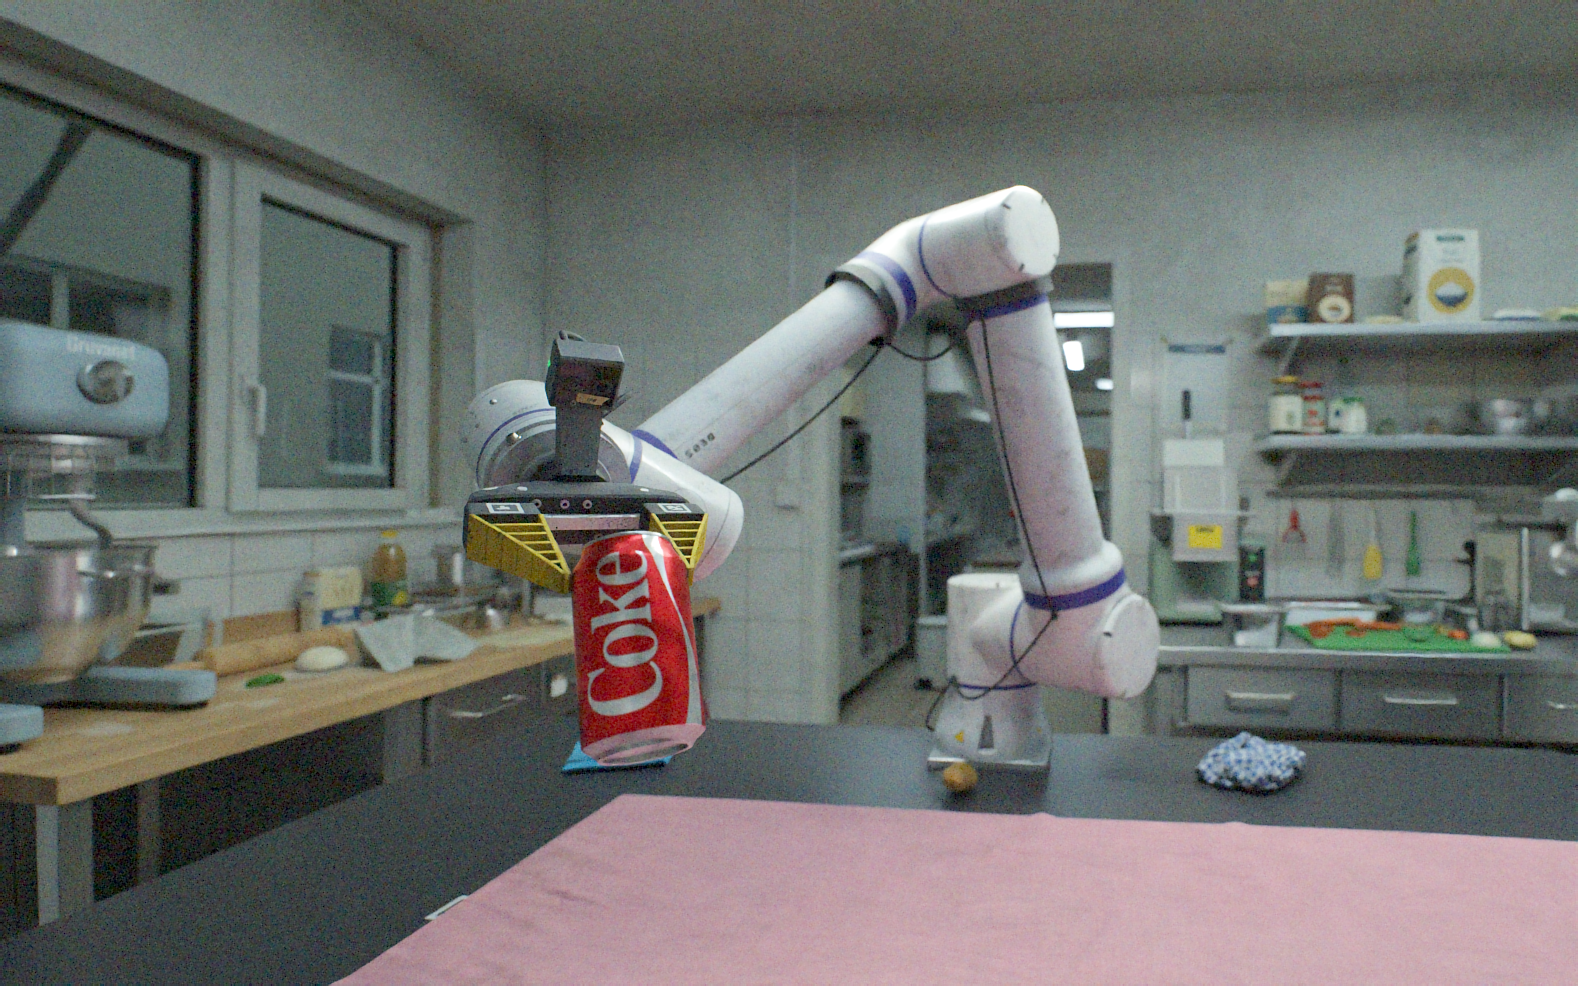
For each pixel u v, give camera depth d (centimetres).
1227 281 269.3
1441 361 260.2
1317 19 227.0
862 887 90.7
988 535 1088.0
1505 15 224.4
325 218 233.6
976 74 258.8
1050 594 116.9
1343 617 230.8
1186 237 271.0
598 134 298.4
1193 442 241.1
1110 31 233.9
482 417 64.2
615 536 45.8
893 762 133.5
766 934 80.8
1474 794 120.4
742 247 291.0
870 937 80.4
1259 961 76.7
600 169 298.2
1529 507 214.1
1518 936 81.3
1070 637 118.4
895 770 129.7
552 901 86.8
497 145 277.1
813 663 285.3
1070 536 115.7
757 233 290.3
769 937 80.2
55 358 120.3
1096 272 284.4
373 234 248.2
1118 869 95.6
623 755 44.5
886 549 569.2
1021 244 103.0
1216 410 268.8
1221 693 199.7
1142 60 249.6
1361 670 195.6
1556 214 256.3
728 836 103.8
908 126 283.4
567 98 275.5
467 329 268.0
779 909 85.7
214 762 169.7
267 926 81.7
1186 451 241.0
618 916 83.9
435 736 165.9
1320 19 227.0
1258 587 226.6
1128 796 119.1
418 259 262.1
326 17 215.8
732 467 290.6
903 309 110.0
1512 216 258.0
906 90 269.4
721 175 292.1
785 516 288.0
